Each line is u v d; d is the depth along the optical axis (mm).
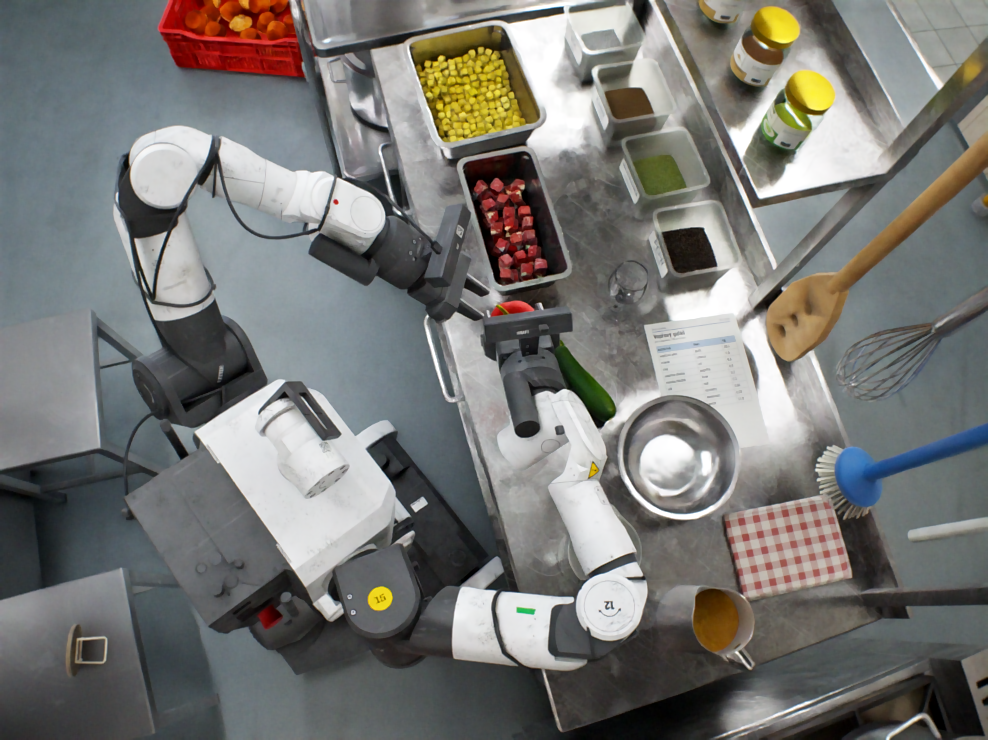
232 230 2519
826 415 1433
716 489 1405
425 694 2095
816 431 1485
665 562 1393
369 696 2085
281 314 2433
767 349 1539
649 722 1575
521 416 939
